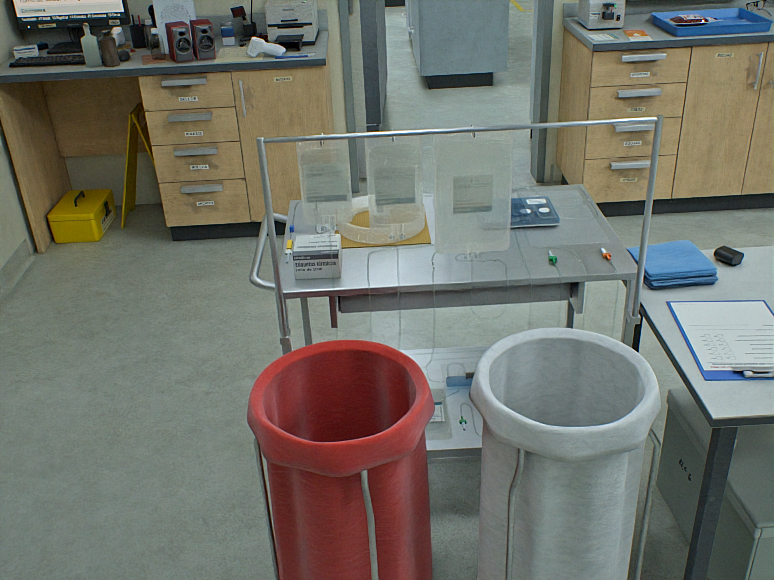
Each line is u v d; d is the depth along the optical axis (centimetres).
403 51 748.4
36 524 243.5
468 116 570.7
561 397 187.1
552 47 423.5
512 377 181.7
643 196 403.4
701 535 178.2
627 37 370.9
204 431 278.5
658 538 228.2
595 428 149.7
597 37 370.7
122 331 338.2
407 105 600.0
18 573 227.3
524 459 158.1
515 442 155.8
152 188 452.8
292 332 331.7
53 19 393.3
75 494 254.1
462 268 195.5
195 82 364.0
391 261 200.4
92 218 409.5
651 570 218.6
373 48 493.4
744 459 202.6
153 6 370.6
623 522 173.4
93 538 237.6
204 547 232.7
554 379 184.7
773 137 390.9
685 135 388.7
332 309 195.5
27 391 303.6
